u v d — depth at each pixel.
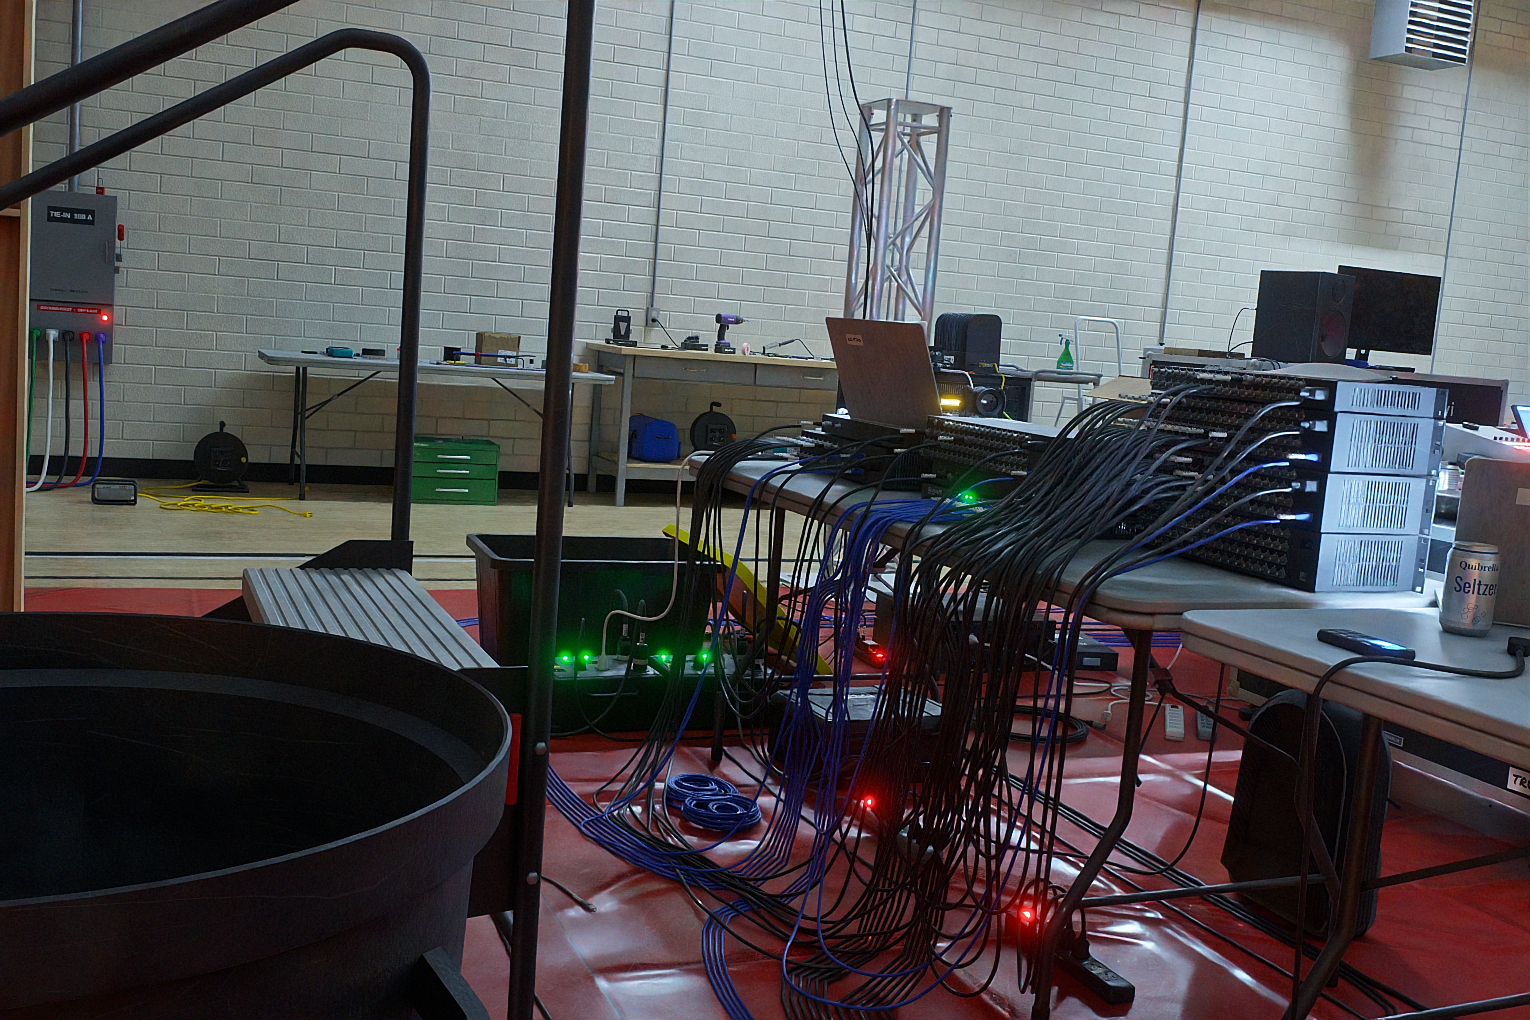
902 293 6.241
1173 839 3.303
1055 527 2.316
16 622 1.165
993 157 9.660
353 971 0.780
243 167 7.903
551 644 1.721
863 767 2.577
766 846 2.920
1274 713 2.874
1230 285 10.554
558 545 1.708
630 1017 2.262
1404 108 10.945
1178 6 10.049
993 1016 2.362
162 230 7.793
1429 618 2.082
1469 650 1.857
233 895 0.689
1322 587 2.230
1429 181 11.140
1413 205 11.112
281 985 0.738
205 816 1.191
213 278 7.924
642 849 2.978
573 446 8.837
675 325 8.977
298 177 8.018
